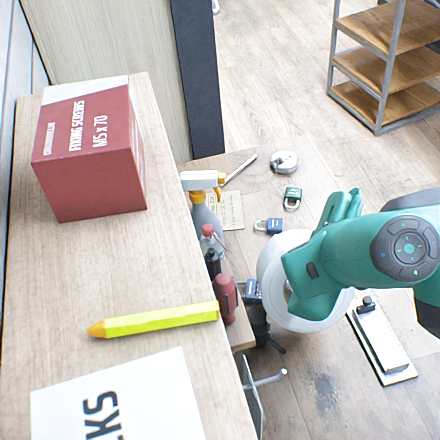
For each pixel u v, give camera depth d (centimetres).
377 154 253.9
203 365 41.9
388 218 50.8
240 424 38.3
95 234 53.3
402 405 81.4
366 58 270.5
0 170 58.7
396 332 90.5
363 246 51.6
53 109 54.3
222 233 102.2
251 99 296.5
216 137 132.2
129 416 32.8
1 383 42.2
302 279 63.3
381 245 50.2
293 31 350.9
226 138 272.4
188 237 52.0
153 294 47.3
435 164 245.5
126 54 111.1
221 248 90.3
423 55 268.2
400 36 240.5
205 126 128.7
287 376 86.3
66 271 50.0
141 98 70.9
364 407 81.6
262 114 285.3
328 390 83.9
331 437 78.8
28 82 87.2
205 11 107.3
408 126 267.7
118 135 50.2
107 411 33.2
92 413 33.2
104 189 52.0
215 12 128.2
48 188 50.8
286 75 311.9
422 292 57.1
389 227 50.2
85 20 103.6
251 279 98.6
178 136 130.6
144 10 105.2
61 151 49.0
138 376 34.7
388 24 249.7
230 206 115.4
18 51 85.1
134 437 31.9
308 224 110.2
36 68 98.3
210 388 40.5
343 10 367.4
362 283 55.3
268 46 338.9
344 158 253.7
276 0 387.7
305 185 118.8
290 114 283.2
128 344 43.8
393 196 232.6
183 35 109.8
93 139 50.0
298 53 329.4
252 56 331.3
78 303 47.2
